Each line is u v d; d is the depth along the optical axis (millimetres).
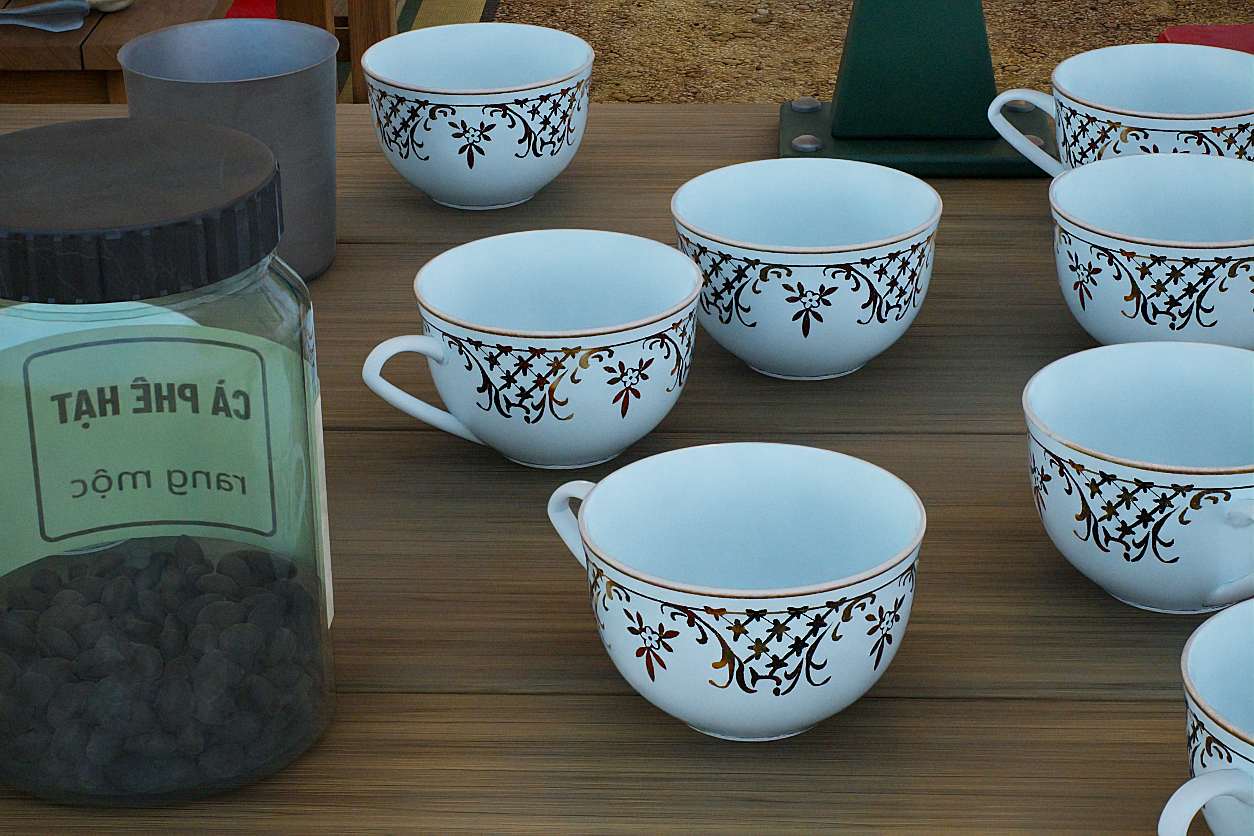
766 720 720
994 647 782
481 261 917
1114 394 833
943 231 1071
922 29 1116
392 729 748
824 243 988
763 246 908
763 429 915
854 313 919
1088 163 972
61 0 2553
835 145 1132
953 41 1118
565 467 887
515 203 1103
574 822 706
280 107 998
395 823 707
